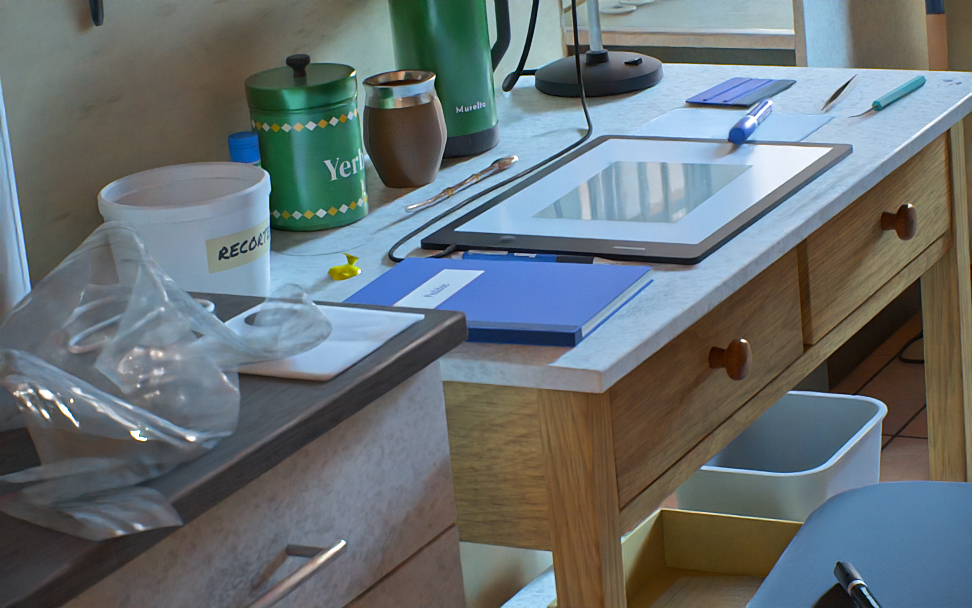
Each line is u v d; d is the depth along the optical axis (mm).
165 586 1617
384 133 2457
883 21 4208
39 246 2197
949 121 2573
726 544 2869
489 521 2083
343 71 2380
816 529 2437
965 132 4351
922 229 2618
